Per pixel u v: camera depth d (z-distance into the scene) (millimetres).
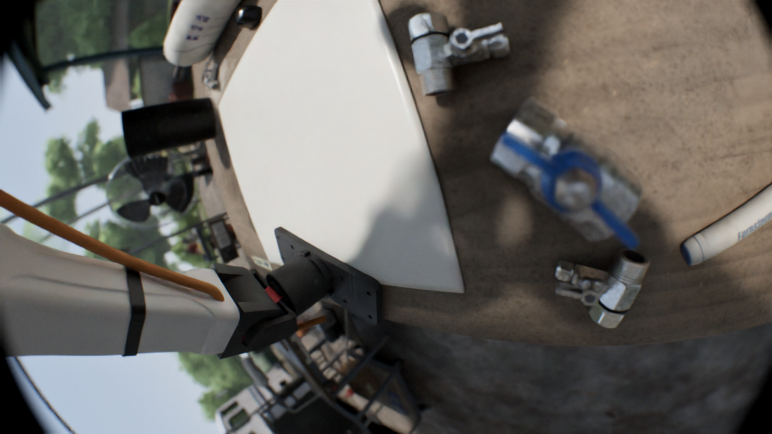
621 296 83
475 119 127
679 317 72
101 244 70
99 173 7004
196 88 458
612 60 71
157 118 279
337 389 1256
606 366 742
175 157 1180
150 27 4539
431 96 130
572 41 80
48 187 4171
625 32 61
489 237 147
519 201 127
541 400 1048
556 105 98
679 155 62
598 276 97
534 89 102
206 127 370
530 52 95
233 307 147
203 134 374
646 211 82
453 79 114
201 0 170
